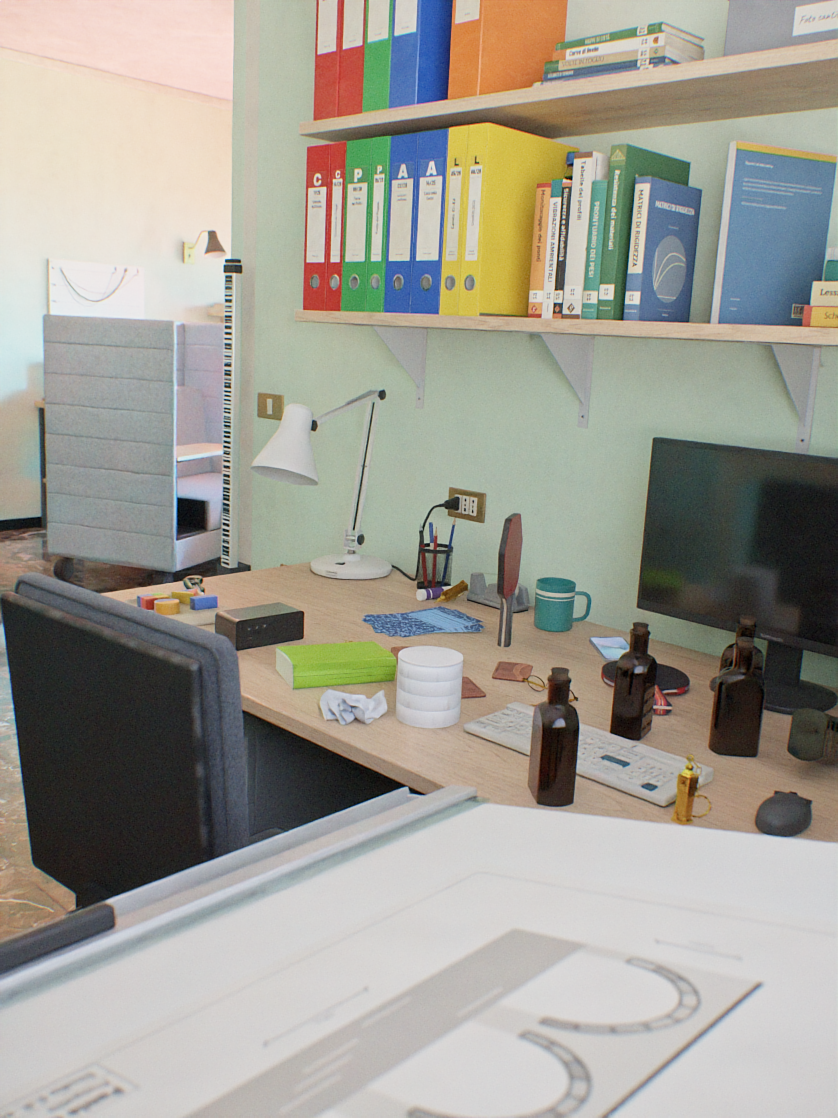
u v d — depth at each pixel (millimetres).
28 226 6296
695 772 1427
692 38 1791
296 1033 611
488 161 1966
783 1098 480
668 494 1885
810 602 1724
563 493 2295
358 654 1791
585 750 1483
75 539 5288
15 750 3249
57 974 755
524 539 2386
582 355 2189
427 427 2558
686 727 1644
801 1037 530
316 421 2305
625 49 1781
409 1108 515
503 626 2015
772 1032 539
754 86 1683
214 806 1167
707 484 1829
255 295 2964
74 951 766
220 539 5514
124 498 5142
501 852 893
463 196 2014
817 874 746
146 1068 593
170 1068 589
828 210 1790
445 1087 529
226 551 3104
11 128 6122
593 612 2276
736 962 624
